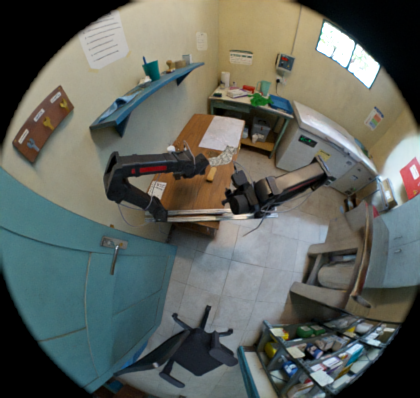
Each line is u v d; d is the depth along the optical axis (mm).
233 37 587
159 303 988
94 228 319
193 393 529
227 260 1322
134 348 471
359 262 484
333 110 968
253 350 845
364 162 857
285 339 705
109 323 328
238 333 1015
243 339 979
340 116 969
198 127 935
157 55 310
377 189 912
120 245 458
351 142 913
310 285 893
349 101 665
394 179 514
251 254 1338
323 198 1565
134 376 566
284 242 1370
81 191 308
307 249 1325
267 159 1785
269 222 1457
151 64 257
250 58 837
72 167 244
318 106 1066
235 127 930
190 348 614
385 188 619
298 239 1375
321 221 1443
